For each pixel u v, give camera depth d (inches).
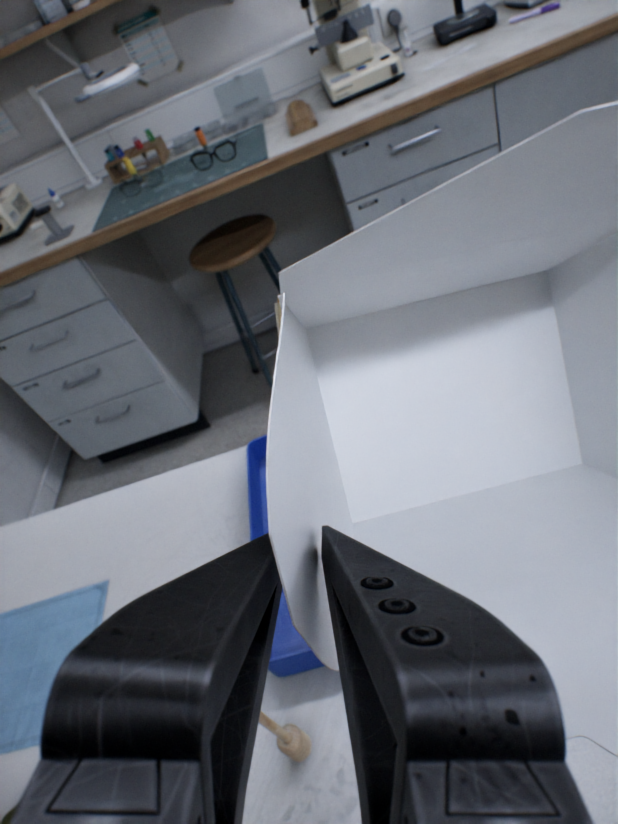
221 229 75.69
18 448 82.95
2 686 21.99
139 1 66.02
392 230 5.11
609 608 6.34
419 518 9.10
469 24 60.48
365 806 3.56
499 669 2.64
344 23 59.16
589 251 8.18
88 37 67.91
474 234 5.92
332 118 58.16
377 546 8.59
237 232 73.29
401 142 57.02
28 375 72.28
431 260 6.55
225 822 3.42
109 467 87.76
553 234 6.79
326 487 6.77
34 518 28.78
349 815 15.00
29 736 20.02
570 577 6.93
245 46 70.23
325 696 17.40
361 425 9.27
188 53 70.11
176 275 88.92
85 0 60.71
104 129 71.57
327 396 9.17
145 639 2.89
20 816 2.26
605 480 8.92
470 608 3.33
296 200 82.55
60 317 67.14
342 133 54.72
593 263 8.17
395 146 56.00
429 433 9.37
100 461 89.72
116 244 73.76
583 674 5.63
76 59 68.02
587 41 51.41
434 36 66.50
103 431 80.50
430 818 2.27
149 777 2.43
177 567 23.14
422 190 60.73
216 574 3.96
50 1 61.34
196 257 71.92
